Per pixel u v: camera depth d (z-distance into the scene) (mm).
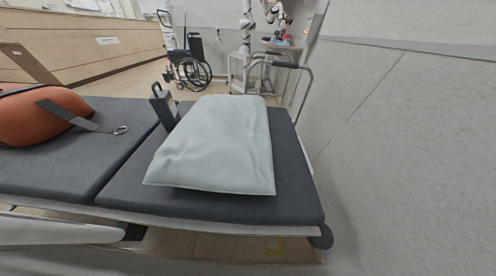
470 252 193
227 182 258
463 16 219
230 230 312
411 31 307
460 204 212
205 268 453
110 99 607
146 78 2625
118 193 274
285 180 344
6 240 80
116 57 2745
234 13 1983
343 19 574
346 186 512
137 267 364
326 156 676
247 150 304
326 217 614
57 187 265
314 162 794
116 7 4314
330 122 661
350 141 515
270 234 312
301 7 1132
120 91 2063
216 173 262
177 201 278
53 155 329
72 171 300
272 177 282
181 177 248
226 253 655
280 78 1851
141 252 565
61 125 390
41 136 347
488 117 190
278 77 1987
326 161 671
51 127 366
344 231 489
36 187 259
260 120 431
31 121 323
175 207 269
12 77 1847
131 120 486
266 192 263
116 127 440
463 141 216
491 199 180
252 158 296
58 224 111
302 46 1081
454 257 209
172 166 247
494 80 185
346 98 550
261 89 2393
